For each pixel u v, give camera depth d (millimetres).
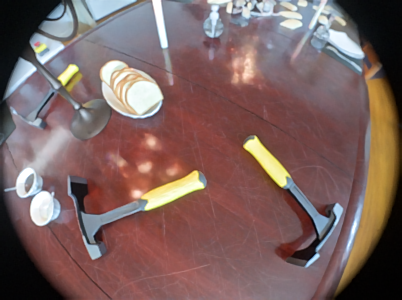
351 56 559
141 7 713
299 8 788
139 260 255
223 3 725
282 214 290
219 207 299
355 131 376
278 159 340
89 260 247
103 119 370
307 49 543
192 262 256
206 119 381
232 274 246
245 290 232
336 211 262
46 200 272
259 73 456
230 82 435
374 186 1028
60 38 158
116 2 2152
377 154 1159
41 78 478
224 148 350
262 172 327
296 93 426
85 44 559
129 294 226
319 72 479
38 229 262
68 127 374
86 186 305
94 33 600
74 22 138
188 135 363
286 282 234
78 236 265
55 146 350
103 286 228
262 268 249
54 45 675
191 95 413
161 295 228
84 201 297
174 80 437
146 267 250
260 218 289
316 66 494
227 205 300
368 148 353
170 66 465
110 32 590
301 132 370
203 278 244
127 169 328
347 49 552
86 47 546
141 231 278
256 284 236
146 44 526
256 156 321
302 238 268
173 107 396
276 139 360
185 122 377
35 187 278
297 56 512
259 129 371
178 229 281
